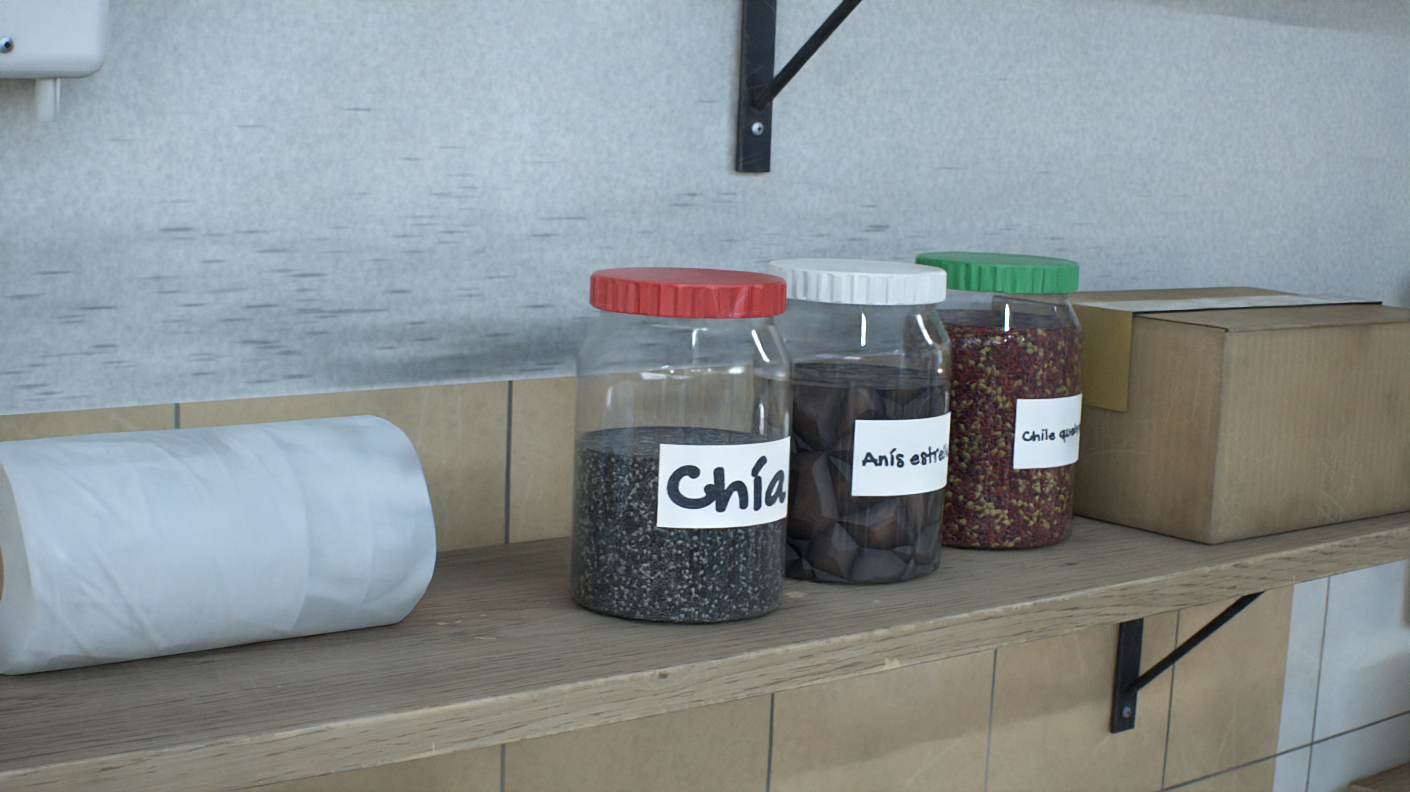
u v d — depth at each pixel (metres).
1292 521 1.311
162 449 0.924
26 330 1.011
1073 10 1.451
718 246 1.279
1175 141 1.538
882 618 1.065
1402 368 1.364
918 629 1.060
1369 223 1.713
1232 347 1.251
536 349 1.204
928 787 1.459
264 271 1.091
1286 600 1.705
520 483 1.211
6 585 0.878
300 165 1.096
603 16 1.204
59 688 0.876
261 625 0.948
